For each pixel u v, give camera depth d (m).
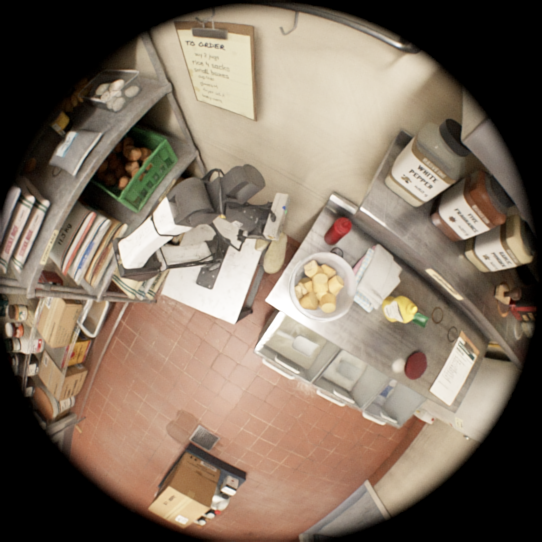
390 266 0.850
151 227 0.421
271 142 0.766
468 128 0.091
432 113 0.308
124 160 1.025
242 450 1.611
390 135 0.444
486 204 0.252
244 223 0.489
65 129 0.564
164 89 0.616
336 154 0.639
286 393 1.678
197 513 0.958
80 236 0.786
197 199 0.385
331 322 0.856
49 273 1.046
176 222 0.394
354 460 1.592
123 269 0.461
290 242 1.785
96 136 0.556
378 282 0.831
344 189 0.784
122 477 1.514
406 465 1.304
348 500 1.514
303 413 1.657
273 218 0.432
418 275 0.877
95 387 1.647
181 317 1.739
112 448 1.565
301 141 0.674
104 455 1.546
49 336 0.935
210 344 1.720
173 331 1.726
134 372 1.679
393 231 0.402
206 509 0.967
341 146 0.592
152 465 1.561
